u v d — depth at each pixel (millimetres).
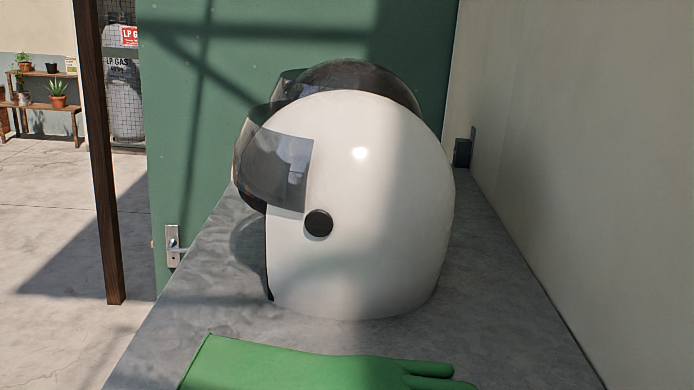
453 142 1393
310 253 589
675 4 472
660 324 465
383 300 617
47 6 5615
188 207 1634
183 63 1478
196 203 1631
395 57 1517
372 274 596
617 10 575
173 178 1597
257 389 486
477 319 641
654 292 477
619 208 546
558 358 581
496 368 559
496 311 660
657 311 471
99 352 2687
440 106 1579
